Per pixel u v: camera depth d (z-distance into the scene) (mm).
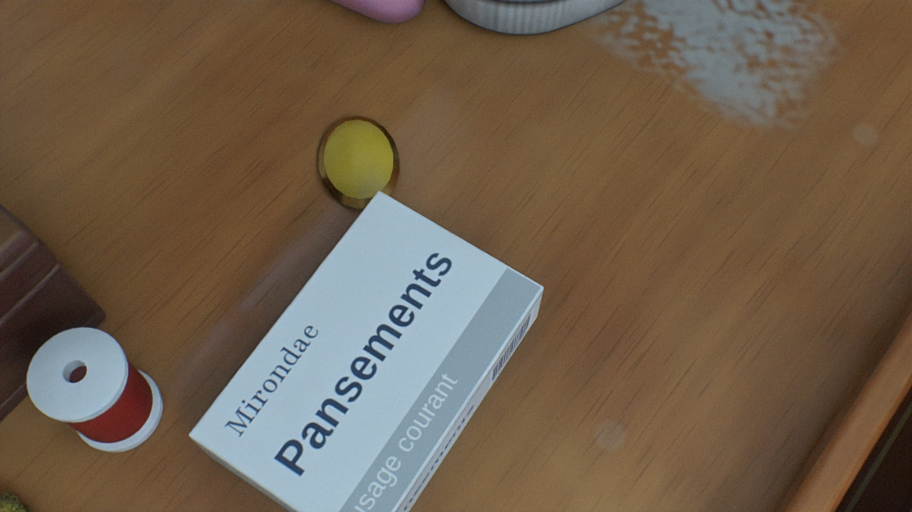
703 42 385
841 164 363
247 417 293
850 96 376
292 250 346
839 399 325
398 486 285
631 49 384
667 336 334
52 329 309
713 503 310
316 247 346
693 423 321
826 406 324
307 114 370
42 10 389
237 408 294
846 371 329
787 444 318
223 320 334
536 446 317
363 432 292
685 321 336
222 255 344
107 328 332
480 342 304
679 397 325
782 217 354
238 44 383
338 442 290
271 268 343
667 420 321
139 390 300
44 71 376
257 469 287
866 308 339
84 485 310
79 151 362
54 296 299
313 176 358
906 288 342
